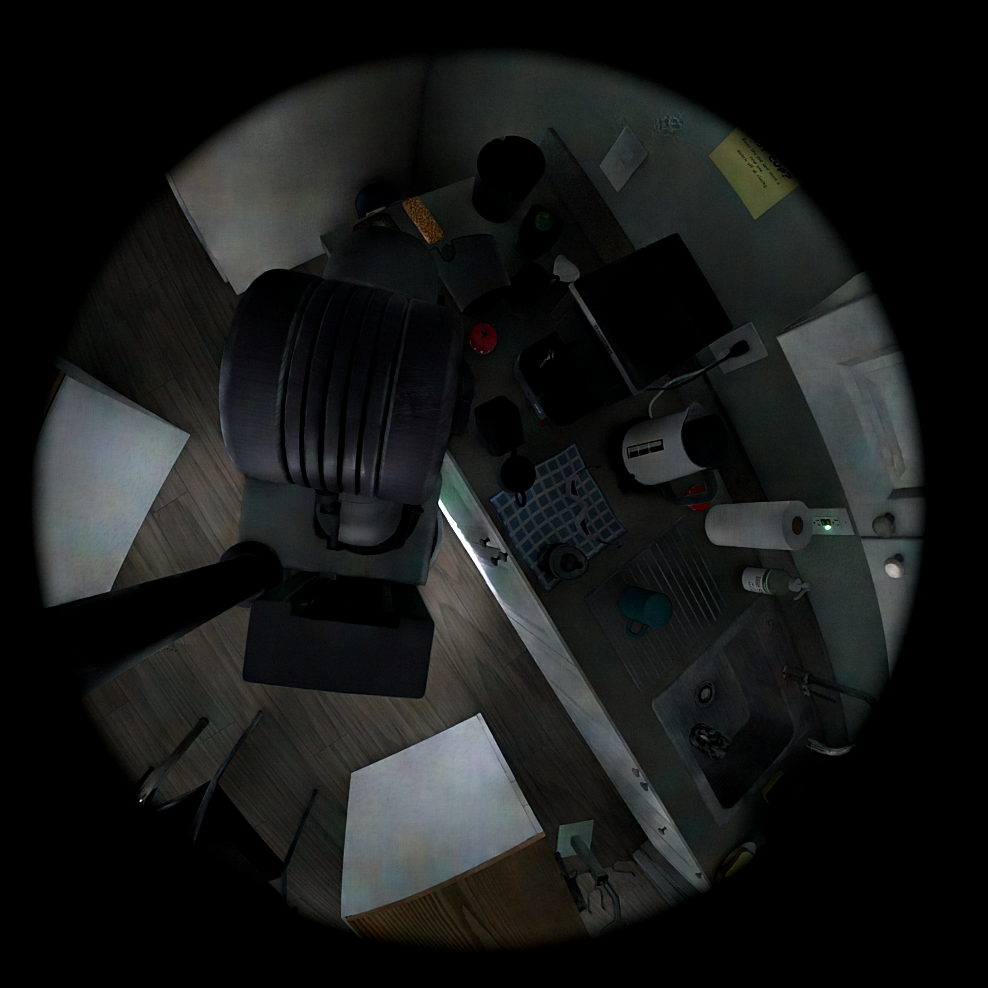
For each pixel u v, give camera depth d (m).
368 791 1.448
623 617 0.936
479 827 1.109
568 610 0.909
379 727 1.653
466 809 1.202
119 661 0.195
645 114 0.662
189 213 1.172
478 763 1.416
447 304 0.876
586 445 0.941
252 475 0.152
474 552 1.513
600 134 0.777
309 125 1.042
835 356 0.392
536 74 0.785
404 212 0.862
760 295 0.705
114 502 1.225
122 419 1.085
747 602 1.042
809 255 0.579
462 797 1.264
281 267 1.610
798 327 0.415
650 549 0.962
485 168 0.861
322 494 0.209
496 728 1.777
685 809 0.968
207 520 1.532
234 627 1.536
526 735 1.809
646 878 1.940
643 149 0.716
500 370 0.898
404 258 0.182
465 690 1.752
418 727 1.693
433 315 0.145
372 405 0.133
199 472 1.533
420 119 1.256
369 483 0.152
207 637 1.507
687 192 0.705
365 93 1.031
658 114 0.640
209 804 1.061
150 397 1.493
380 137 1.251
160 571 1.475
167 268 1.522
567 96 0.771
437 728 1.712
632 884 1.916
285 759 1.550
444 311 0.150
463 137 1.145
